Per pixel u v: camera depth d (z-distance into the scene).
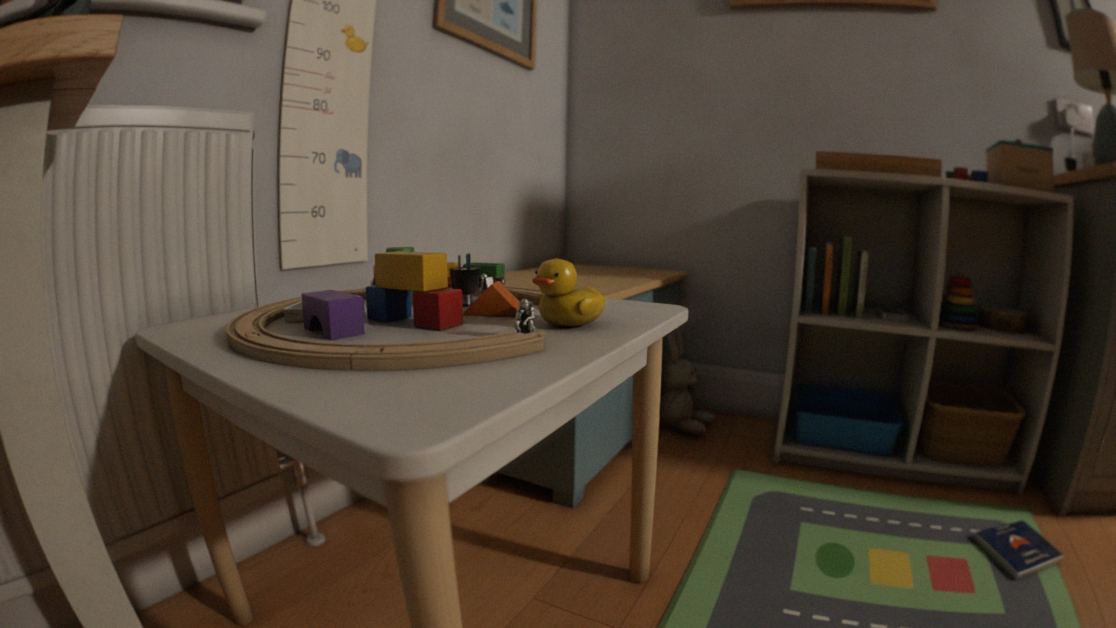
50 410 0.227
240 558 0.701
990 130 1.034
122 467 0.462
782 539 0.842
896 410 1.141
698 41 1.377
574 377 0.381
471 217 1.249
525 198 1.461
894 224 1.196
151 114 0.459
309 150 0.793
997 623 0.511
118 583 0.265
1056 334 0.803
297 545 0.779
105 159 0.413
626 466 1.172
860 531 0.839
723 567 0.775
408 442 0.250
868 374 1.290
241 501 0.637
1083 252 0.783
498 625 0.649
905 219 1.179
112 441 0.451
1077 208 0.804
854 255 1.262
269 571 0.693
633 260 1.599
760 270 1.419
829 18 1.186
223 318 0.551
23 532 0.289
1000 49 0.960
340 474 0.331
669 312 0.648
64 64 0.179
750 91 1.338
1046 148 0.783
